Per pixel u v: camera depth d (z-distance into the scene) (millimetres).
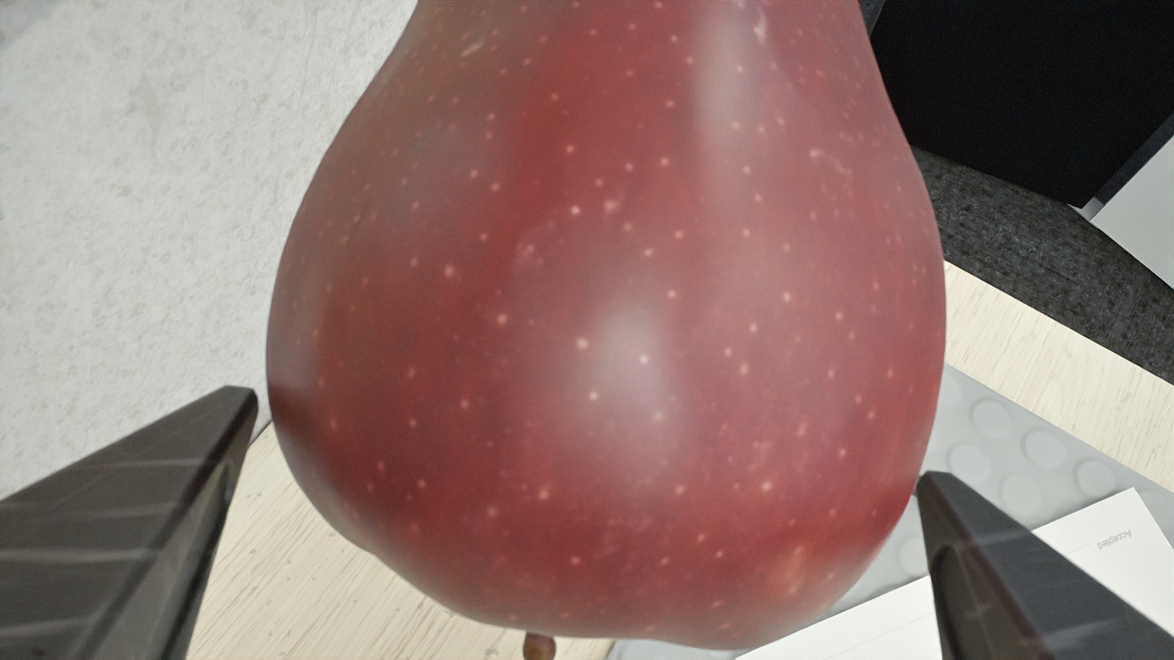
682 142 76
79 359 313
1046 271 1335
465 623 415
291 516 433
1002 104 1259
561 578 77
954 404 456
